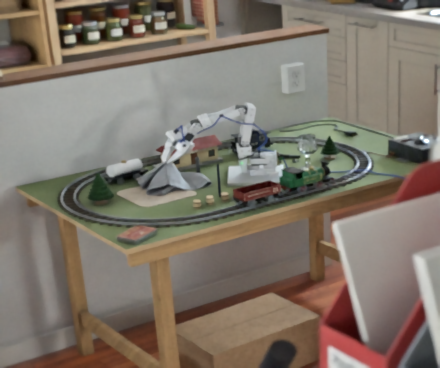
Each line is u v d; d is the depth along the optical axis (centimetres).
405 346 89.6
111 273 340.6
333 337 94.5
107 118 319.5
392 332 93.5
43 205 293.1
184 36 518.3
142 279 348.6
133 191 297.9
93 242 332.4
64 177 313.9
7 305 322.6
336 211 451.0
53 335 335.2
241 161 301.0
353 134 341.4
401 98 486.3
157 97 327.0
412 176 95.5
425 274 82.6
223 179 305.6
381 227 93.0
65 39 488.1
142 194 295.0
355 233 91.4
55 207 288.4
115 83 316.9
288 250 381.6
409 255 94.6
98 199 287.2
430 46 460.1
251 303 328.6
